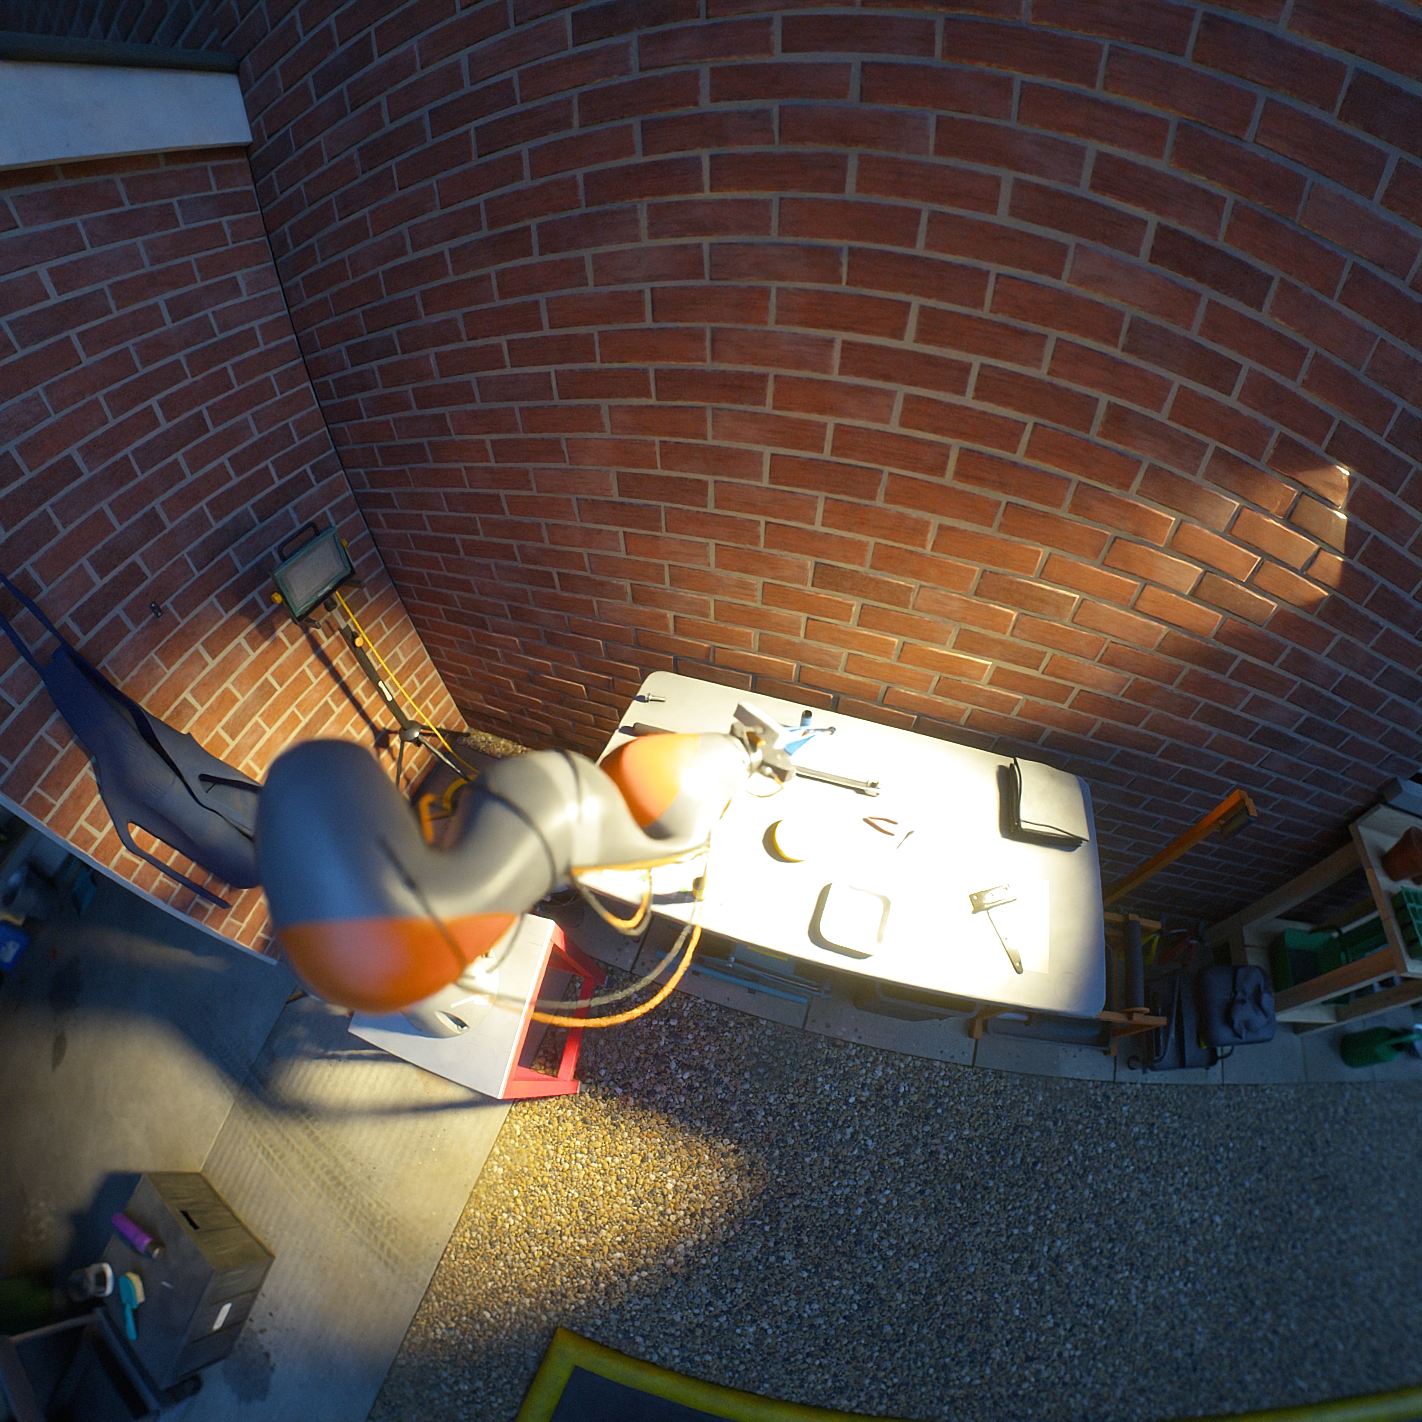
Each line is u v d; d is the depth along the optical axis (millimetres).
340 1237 775
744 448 858
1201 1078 974
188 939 1359
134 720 751
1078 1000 713
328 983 238
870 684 1180
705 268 626
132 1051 971
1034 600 854
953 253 491
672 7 290
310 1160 925
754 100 395
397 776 1599
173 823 824
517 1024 795
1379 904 572
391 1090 1144
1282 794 848
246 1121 951
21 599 422
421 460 1102
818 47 310
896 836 986
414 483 1169
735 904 904
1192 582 669
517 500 1118
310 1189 858
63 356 360
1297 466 425
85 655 604
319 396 1016
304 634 1246
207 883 996
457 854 349
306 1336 514
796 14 277
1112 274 409
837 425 765
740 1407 530
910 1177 1000
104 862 676
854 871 939
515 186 558
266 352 813
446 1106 1138
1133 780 1060
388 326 820
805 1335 694
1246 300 322
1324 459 387
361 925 256
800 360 701
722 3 278
